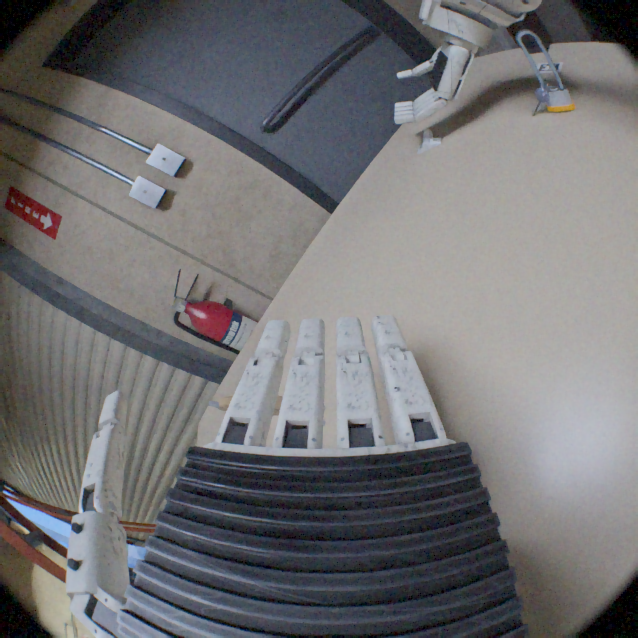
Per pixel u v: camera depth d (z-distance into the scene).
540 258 0.134
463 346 0.169
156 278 0.789
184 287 0.842
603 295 0.084
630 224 0.063
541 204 0.139
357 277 0.319
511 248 0.159
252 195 0.780
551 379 0.104
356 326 0.129
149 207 0.671
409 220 0.281
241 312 0.963
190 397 0.991
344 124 0.852
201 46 0.493
